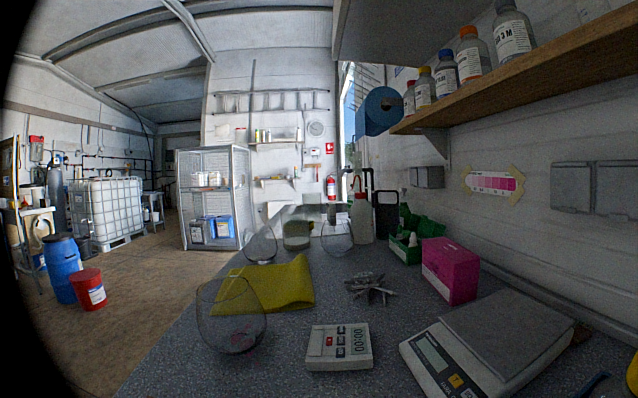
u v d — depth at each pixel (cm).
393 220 67.5
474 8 36.2
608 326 14.5
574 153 23.1
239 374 15.8
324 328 24.3
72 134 201.8
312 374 17.9
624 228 15.6
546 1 22.4
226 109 325.0
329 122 373.8
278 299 32.5
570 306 21.3
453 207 54.5
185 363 14.6
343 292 37.3
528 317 19.3
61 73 142.4
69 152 193.3
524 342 15.6
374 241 67.1
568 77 18.3
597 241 19.1
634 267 13.5
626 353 9.9
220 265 210.3
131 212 237.4
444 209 58.9
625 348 10.6
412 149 78.9
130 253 185.3
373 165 137.8
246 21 268.2
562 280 23.6
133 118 411.8
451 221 55.4
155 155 523.2
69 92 177.4
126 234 219.7
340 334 23.4
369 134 89.4
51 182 122.3
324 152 371.5
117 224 199.9
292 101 356.6
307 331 25.8
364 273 42.5
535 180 30.2
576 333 16.2
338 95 348.0
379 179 125.6
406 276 43.0
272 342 22.5
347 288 38.0
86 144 243.4
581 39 11.7
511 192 35.4
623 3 11.6
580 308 19.7
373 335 25.4
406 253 48.4
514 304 22.5
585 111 20.8
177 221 391.5
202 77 379.6
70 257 67.5
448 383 14.4
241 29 282.2
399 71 86.4
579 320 19.1
